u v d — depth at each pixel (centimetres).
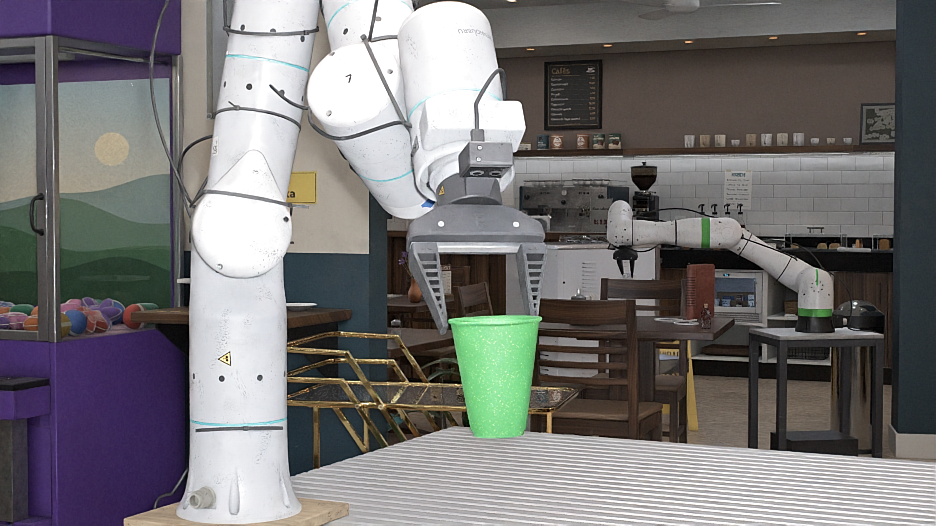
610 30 1063.0
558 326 591.4
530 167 1167.8
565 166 1155.4
